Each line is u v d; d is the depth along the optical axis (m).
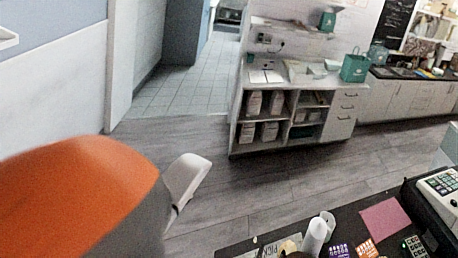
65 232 0.135
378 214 0.918
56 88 1.192
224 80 3.082
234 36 5.006
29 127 1.062
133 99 2.248
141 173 0.186
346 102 2.234
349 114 2.320
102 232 0.147
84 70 1.404
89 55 1.428
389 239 0.834
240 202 1.570
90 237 0.142
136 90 2.329
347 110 2.283
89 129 1.576
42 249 0.128
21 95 0.989
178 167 0.323
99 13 1.466
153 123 2.027
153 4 2.399
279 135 2.177
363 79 2.338
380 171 2.238
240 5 5.649
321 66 2.484
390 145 2.702
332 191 1.862
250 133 1.944
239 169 1.819
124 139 1.791
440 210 0.886
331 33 2.198
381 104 2.888
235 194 1.615
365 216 0.893
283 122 2.202
